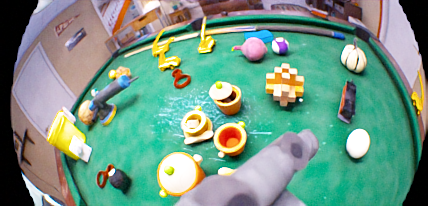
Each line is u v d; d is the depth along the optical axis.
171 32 0.783
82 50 1.328
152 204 0.222
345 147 0.188
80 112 0.402
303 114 0.267
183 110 0.366
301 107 0.279
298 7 2.969
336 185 0.154
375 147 0.146
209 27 0.726
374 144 0.151
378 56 0.270
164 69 0.526
